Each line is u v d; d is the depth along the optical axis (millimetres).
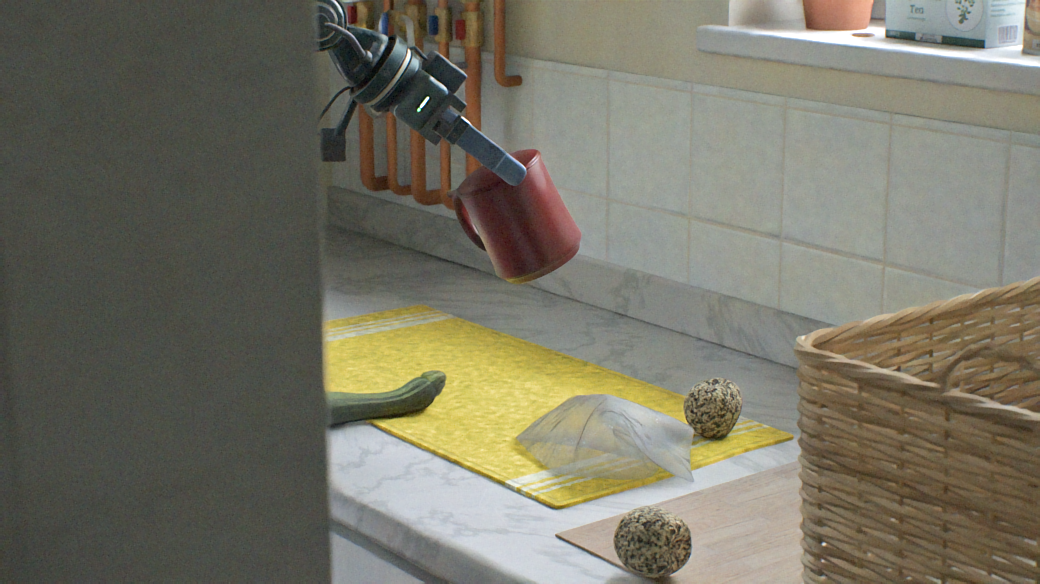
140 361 535
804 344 1209
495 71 2316
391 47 1608
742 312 2057
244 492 565
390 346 2091
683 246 2138
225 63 531
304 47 546
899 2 1884
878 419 1161
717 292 2101
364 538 1712
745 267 2059
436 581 1613
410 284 2393
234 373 554
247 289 551
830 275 1954
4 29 491
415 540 1562
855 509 1198
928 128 1815
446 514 1587
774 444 1759
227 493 562
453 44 2461
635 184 2190
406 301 2307
